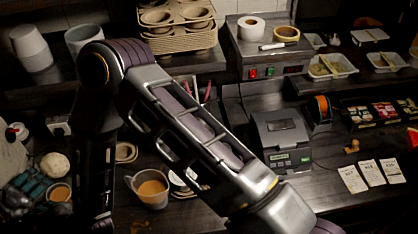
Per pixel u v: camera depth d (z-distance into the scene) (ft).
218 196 1.629
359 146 4.495
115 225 3.749
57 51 3.660
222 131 1.836
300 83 4.727
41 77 3.329
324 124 4.609
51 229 2.643
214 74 4.847
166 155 1.717
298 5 10.599
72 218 2.574
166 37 3.154
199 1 3.360
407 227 5.369
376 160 4.311
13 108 4.681
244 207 1.559
